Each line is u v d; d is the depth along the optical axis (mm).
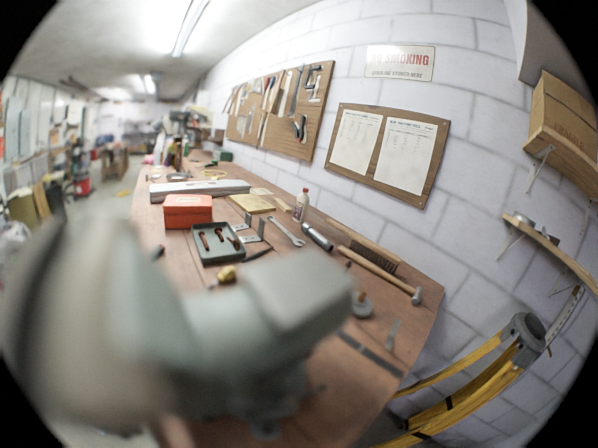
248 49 1472
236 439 133
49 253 50
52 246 55
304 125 1008
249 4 805
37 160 959
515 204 340
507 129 314
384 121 673
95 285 52
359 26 621
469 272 489
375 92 680
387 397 216
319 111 911
